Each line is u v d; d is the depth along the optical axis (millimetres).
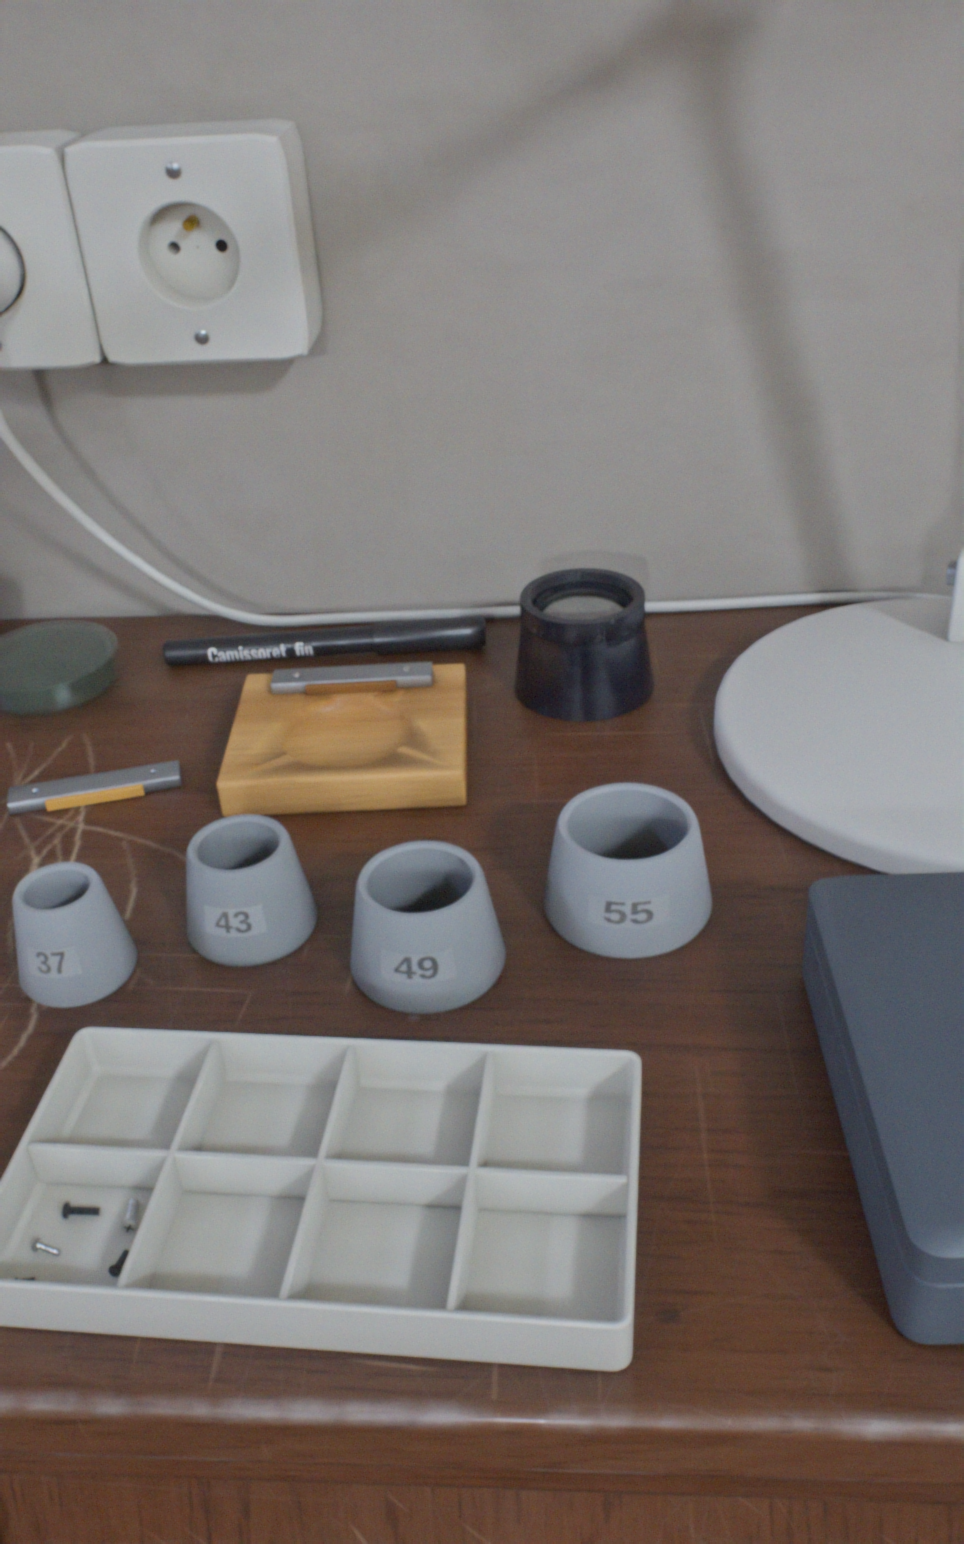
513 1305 331
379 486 617
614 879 422
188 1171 360
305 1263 336
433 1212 355
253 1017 422
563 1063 380
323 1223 354
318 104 532
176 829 507
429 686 552
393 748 526
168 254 546
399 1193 355
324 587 646
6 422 557
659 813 456
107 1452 328
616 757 530
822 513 609
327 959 442
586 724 551
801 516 611
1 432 557
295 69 526
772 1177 361
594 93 523
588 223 549
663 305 565
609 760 529
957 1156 318
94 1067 403
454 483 613
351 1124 381
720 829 488
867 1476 312
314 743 532
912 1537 361
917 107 518
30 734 570
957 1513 358
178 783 529
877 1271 335
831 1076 382
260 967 441
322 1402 316
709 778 515
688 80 518
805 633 570
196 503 627
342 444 607
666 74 518
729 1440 308
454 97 527
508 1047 380
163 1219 350
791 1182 359
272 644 603
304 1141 377
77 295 542
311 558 639
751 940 438
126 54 527
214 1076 388
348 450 608
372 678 549
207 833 447
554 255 557
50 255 534
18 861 496
